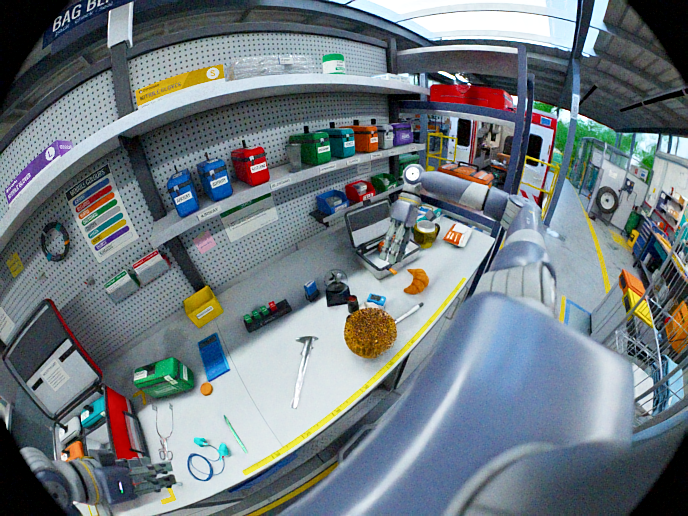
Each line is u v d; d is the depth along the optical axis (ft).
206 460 1.002
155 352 1.853
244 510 1.819
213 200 1.707
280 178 2.019
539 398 0.210
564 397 0.190
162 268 1.960
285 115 2.322
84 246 1.148
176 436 1.123
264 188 1.952
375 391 3.684
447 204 3.838
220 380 1.691
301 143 2.300
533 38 3.962
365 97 2.943
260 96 1.868
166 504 0.496
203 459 1.019
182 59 1.107
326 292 2.584
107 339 1.586
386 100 3.244
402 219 1.841
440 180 1.642
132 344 2.069
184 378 1.466
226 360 1.860
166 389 1.364
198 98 1.075
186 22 3.203
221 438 1.223
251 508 1.893
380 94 3.091
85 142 0.549
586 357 0.224
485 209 1.464
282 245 3.284
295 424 1.403
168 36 0.786
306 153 2.327
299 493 2.317
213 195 1.666
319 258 3.150
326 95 2.519
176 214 1.734
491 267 0.827
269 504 2.039
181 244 2.078
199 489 0.767
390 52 2.582
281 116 2.295
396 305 2.361
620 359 0.173
